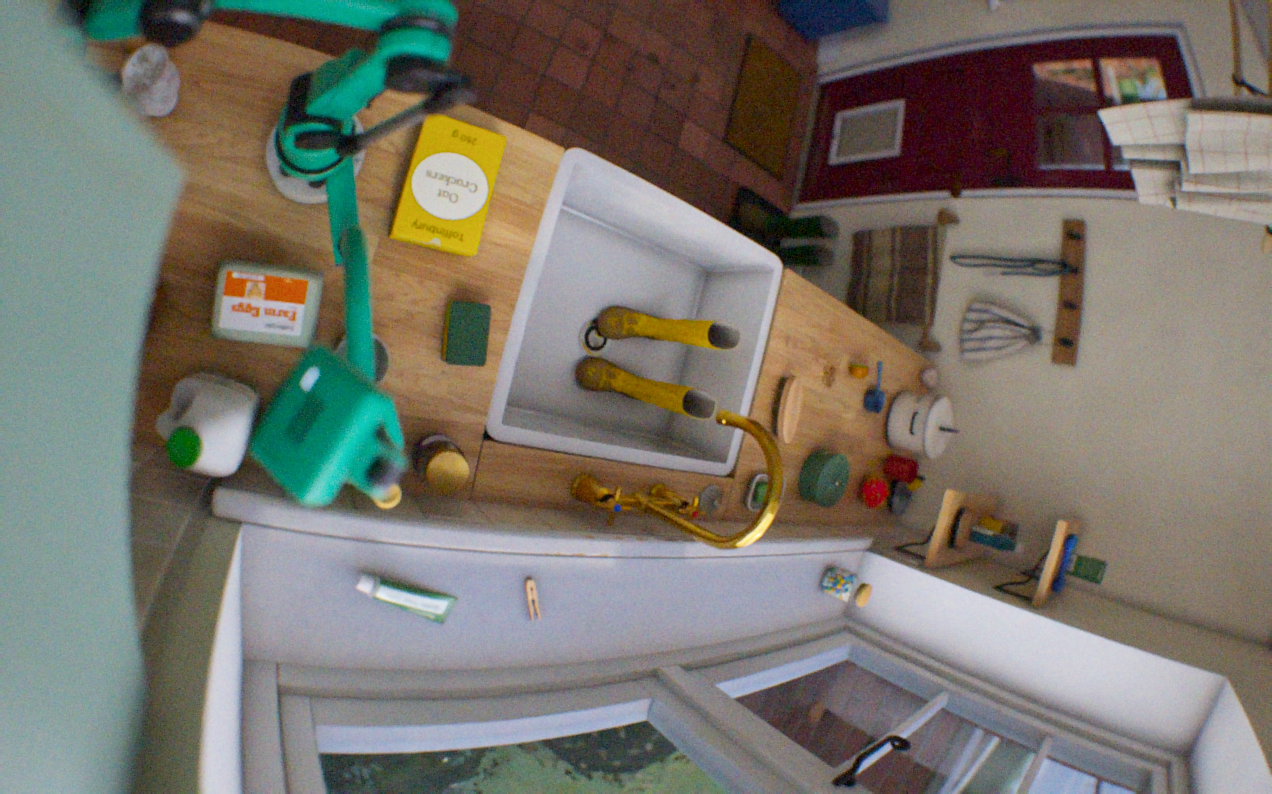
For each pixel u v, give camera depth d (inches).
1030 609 34.80
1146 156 21.43
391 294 27.09
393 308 27.30
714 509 44.99
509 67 60.34
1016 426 57.24
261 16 38.84
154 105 14.30
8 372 2.16
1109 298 48.38
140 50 11.72
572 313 45.08
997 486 57.83
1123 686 24.72
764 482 48.62
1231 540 30.25
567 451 36.18
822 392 52.31
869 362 57.25
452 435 30.66
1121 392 46.00
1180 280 39.87
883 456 63.07
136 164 4.17
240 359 22.30
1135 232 45.29
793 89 92.19
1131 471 43.40
